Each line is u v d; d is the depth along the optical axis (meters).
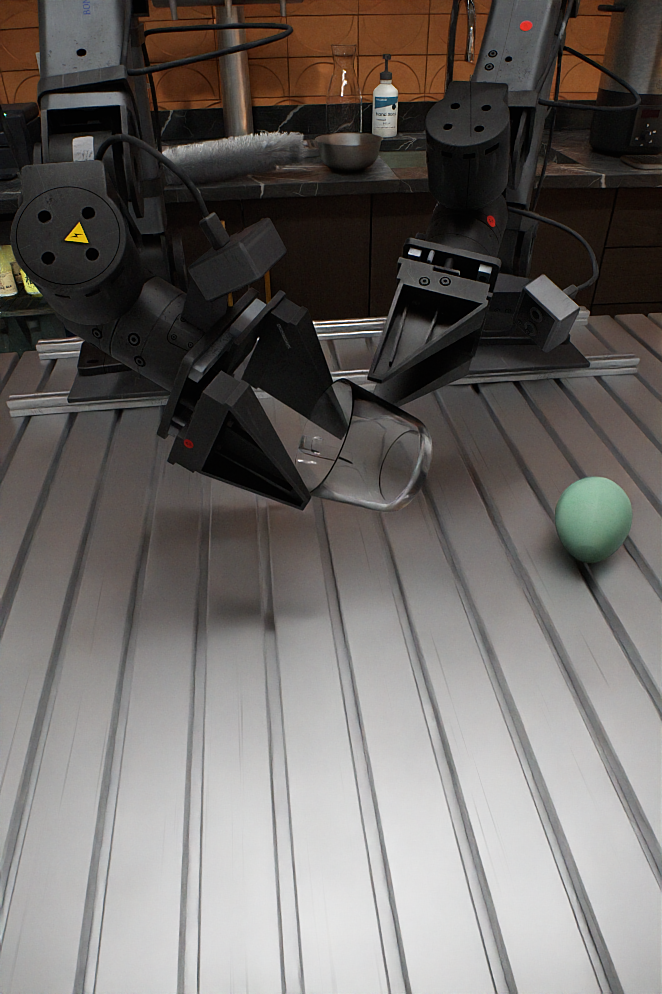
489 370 0.737
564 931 0.324
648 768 0.392
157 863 0.354
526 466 0.638
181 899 0.340
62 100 0.420
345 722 0.422
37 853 0.358
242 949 0.321
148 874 0.349
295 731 0.417
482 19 1.808
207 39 1.775
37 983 0.308
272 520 0.579
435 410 0.719
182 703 0.434
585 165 1.593
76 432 0.696
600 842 0.358
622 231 1.625
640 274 1.701
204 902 0.338
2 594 0.513
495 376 0.761
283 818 0.385
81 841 0.363
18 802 0.383
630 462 0.639
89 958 0.327
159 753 0.406
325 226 1.549
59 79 0.421
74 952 0.319
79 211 0.343
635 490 0.605
